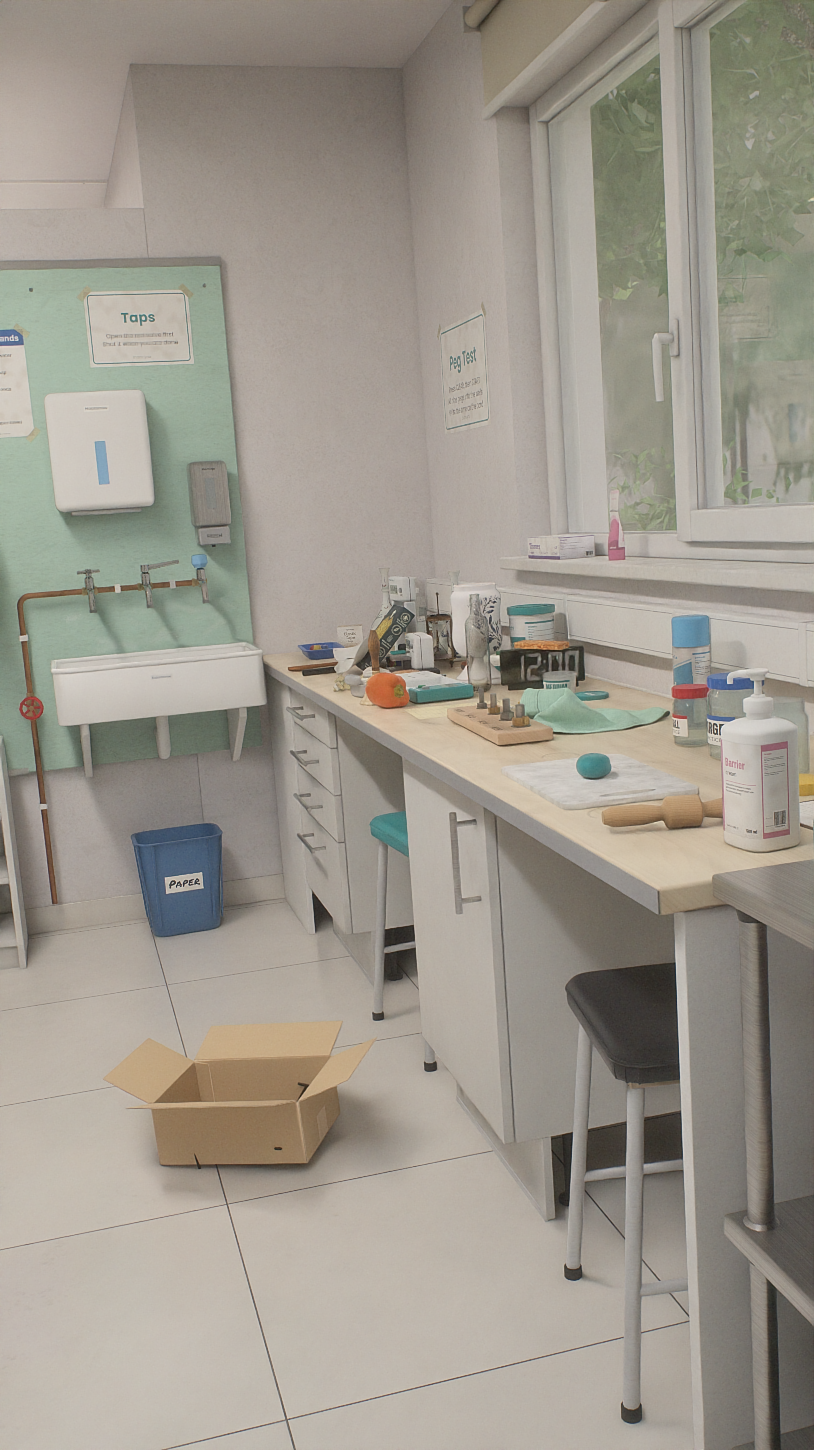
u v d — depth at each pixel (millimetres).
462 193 3558
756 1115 1376
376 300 4038
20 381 3770
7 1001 3455
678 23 2481
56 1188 2451
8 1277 2167
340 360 4035
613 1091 2219
